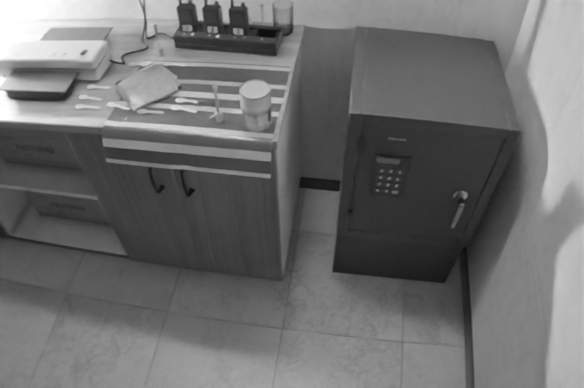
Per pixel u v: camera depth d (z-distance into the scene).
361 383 1.576
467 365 1.567
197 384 1.587
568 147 1.026
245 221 1.476
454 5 1.383
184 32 1.410
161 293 1.827
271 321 1.743
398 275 1.819
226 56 1.401
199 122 1.204
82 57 1.295
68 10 1.602
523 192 1.299
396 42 1.419
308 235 1.994
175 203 1.461
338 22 1.504
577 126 0.984
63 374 1.600
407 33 1.453
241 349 1.672
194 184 1.372
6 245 1.981
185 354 1.661
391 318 1.735
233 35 1.388
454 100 1.233
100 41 1.347
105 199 1.509
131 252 1.759
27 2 1.590
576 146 0.984
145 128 1.198
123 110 1.251
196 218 1.507
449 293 1.792
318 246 1.957
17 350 1.655
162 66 1.354
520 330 1.185
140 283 1.857
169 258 1.744
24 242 1.991
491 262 1.517
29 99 1.307
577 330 0.875
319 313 1.760
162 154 1.206
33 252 1.956
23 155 1.630
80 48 1.328
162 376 1.605
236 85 1.305
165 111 1.242
